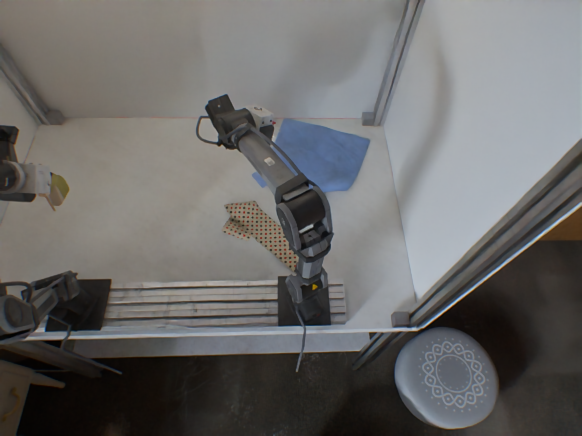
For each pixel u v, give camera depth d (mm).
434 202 970
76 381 1718
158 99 1330
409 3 1022
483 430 1686
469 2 786
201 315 1021
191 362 1775
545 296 1999
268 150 770
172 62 1203
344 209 1245
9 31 1096
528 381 1792
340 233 1202
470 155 788
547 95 562
